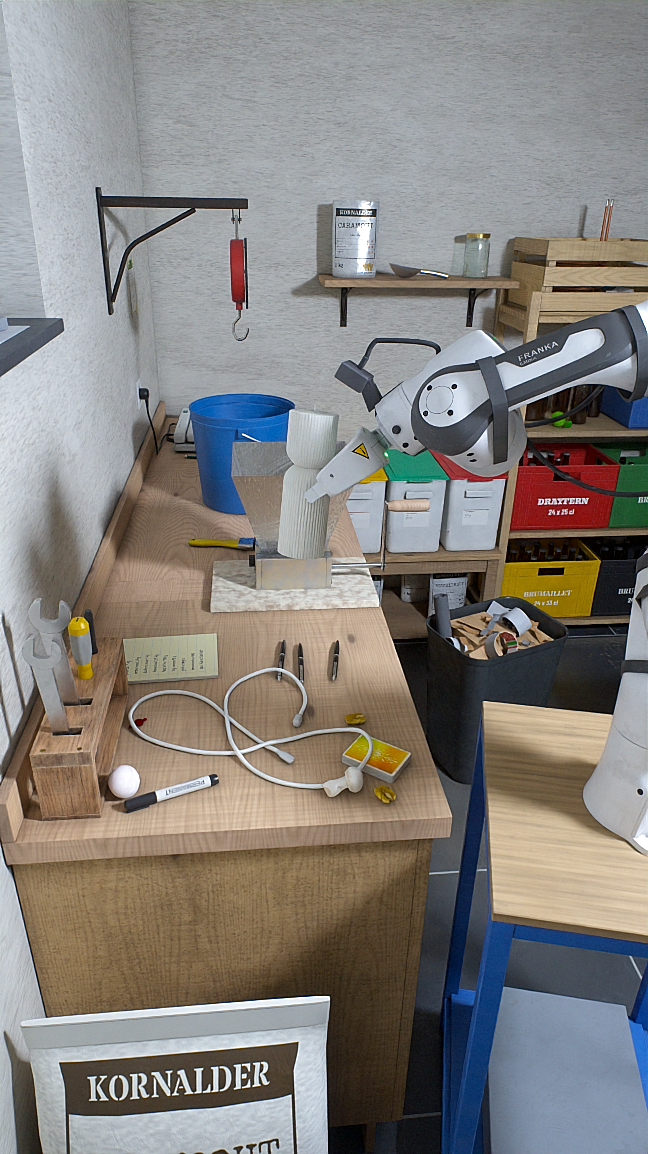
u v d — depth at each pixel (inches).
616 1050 54.88
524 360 32.11
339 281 102.74
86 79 67.49
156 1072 39.92
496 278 108.98
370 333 115.50
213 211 105.97
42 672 38.80
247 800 42.73
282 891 44.00
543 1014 57.23
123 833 40.35
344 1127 58.93
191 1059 40.21
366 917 45.68
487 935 36.96
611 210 102.17
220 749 46.66
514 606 97.72
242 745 47.04
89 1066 39.75
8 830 39.21
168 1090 39.79
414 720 49.61
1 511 41.29
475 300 112.89
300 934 45.79
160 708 50.32
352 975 47.97
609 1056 54.48
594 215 111.08
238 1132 40.13
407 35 98.98
